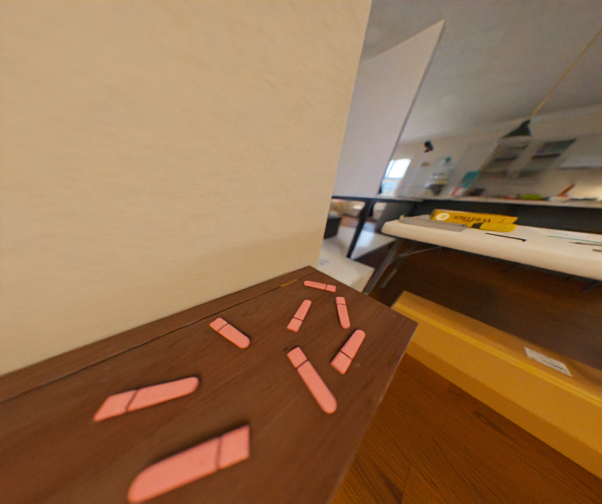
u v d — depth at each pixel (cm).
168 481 14.4
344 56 28.2
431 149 98.9
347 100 33.5
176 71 17.8
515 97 194.3
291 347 28.7
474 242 32.0
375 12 115.0
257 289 44.9
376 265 149.0
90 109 15.9
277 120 27.2
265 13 19.5
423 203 209.5
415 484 35.2
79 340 27.3
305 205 43.8
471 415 47.4
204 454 16.0
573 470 38.5
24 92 13.6
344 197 90.7
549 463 39.3
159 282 30.3
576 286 133.1
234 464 16.1
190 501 14.1
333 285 49.4
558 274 152.8
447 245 35.6
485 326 69.7
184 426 18.5
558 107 207.9
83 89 15.1
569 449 39.4
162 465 15.2
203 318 34.0
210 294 40.4
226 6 17.5
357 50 29.0
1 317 20.1
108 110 16.5
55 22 12.8
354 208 467.1
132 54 15.6
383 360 27.5
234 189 29.3
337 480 15.6
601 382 49.7
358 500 32.9
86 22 13.5
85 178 18.1
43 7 12.3
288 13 20.8
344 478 35.4
